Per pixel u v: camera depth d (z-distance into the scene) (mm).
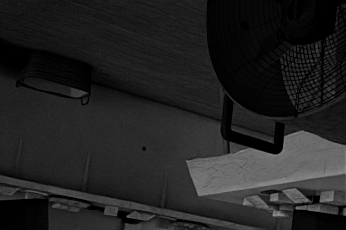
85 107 4228
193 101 4405
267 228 4986
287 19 1462
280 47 1665
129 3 2999
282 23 1475
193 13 3018
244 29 1785
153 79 4048
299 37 1450
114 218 4301
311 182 2311
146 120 4466
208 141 4732
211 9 1728
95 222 4227
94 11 3138
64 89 4069
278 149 1723
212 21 1723
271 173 2471
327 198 2425
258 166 2564
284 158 2413
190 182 4633
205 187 2934
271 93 1749
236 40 1761
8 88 3963
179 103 4494
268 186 2497
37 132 4048
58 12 3205
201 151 4695
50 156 4085
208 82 3971
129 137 4389
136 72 3957
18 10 3244
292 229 103
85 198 3737
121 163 4348
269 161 2500
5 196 3712
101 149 4275
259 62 1711
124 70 3949
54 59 3802
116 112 4346
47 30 3461
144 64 3796
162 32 3288
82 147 4204
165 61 3701
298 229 98
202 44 3378
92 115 4252
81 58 3832
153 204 4463
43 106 4077
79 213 4171
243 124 4822
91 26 3329
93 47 3626
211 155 4741
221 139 4795
